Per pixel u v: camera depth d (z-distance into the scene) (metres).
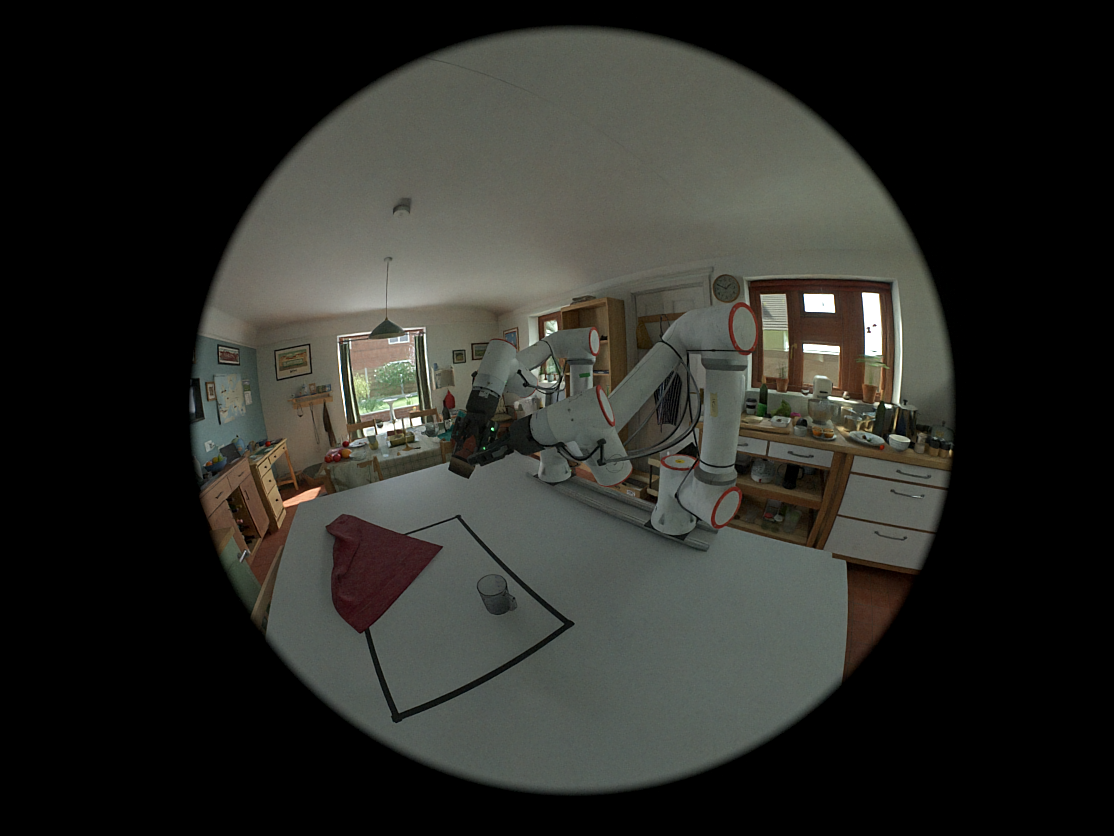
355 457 1.498
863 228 0.743
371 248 1.414
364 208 0.918
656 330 2.519
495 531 0.811
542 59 0.319
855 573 0.856
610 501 0.982
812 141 0.406
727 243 1.641
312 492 2.292
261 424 1.993
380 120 0.395
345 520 0.750
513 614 0.482
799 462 1.185
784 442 1.239
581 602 0.520
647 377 0.602
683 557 0.633
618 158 0.913
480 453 0.486
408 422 6.343
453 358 4.256
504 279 2.971
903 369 0.847
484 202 1.252
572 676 0.326
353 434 3.261
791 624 0.315
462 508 0.949
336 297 2.126
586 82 0.434
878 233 0.676
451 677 0.296
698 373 2.272
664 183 1.101
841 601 0.296
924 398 0.716
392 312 3.416
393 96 0.313
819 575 0.406
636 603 0.501
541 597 0.538
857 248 0.912
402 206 1.038
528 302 3.880
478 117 0.561
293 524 0.633
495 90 0.435
